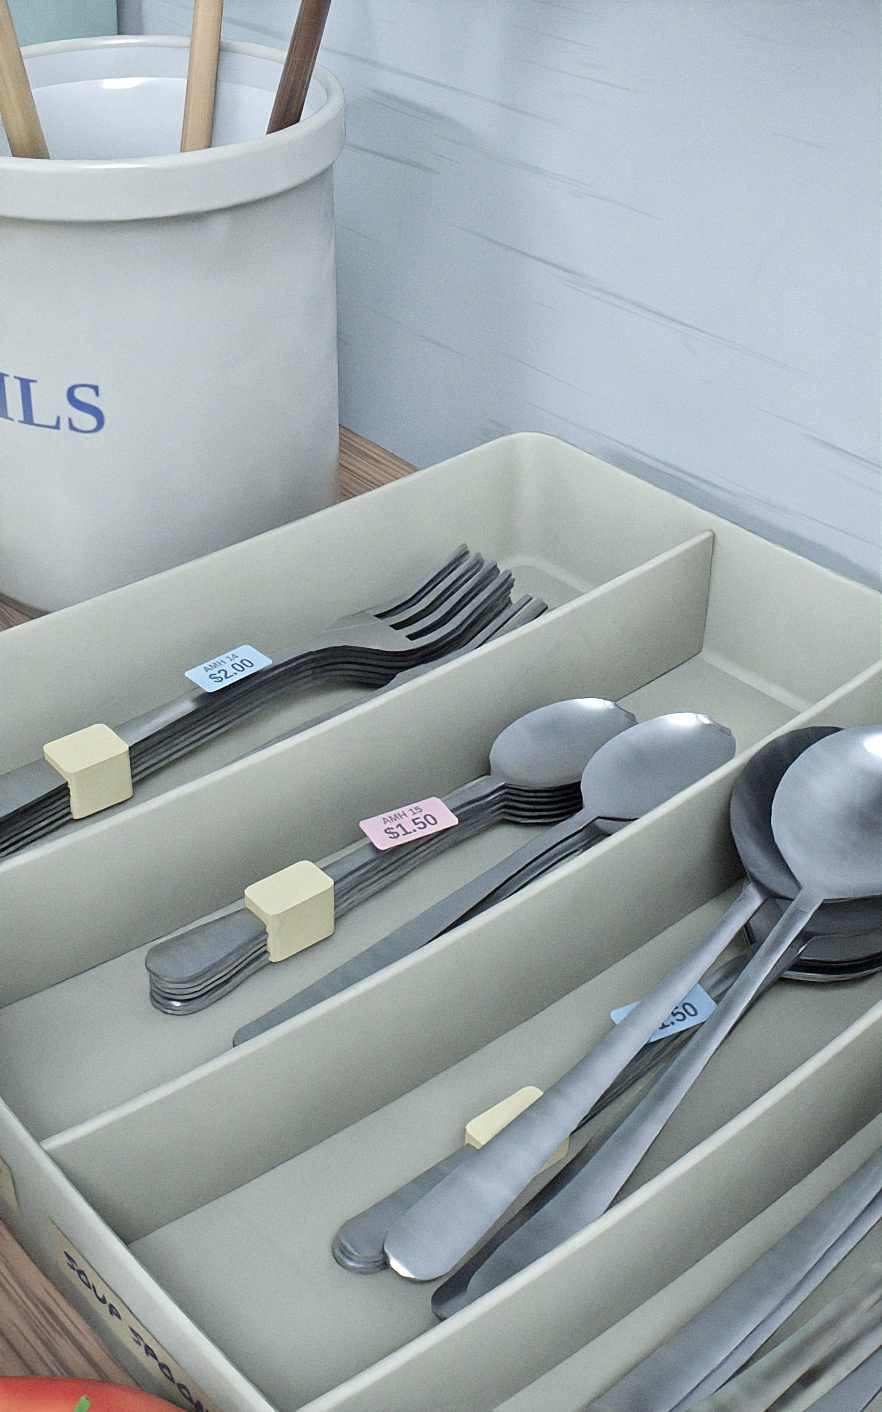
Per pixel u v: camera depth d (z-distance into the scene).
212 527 0.506
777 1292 0.256
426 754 0.423
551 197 0.563
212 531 0.507
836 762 0.373
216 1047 0.346
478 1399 0.242
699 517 0.483
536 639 0.440
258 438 0.508
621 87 0.528
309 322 0.518
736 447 0.513
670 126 0.514
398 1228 0.281
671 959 0.366
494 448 0.530
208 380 0.494
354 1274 0.282
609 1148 0.292
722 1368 0.247
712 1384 0.244
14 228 0.480
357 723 0.405
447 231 0.610
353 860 0.384
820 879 0.345
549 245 0.568
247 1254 0.287
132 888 0.372
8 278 0.486
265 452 0.511
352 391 0.676
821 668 0.452
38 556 0.510
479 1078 0.334
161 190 0.470
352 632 0.479
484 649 0.429
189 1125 0.291
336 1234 0.292
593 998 0.356
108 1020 0.354
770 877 0.354
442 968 0.325
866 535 0.476
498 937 0.334
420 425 0.643
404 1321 0.270
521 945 0.340
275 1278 0.281
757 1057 0.332
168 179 0.470
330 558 0.497
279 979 0.367
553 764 0.423
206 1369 0.224
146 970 0.370
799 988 0.352
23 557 0.513
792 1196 0.292
